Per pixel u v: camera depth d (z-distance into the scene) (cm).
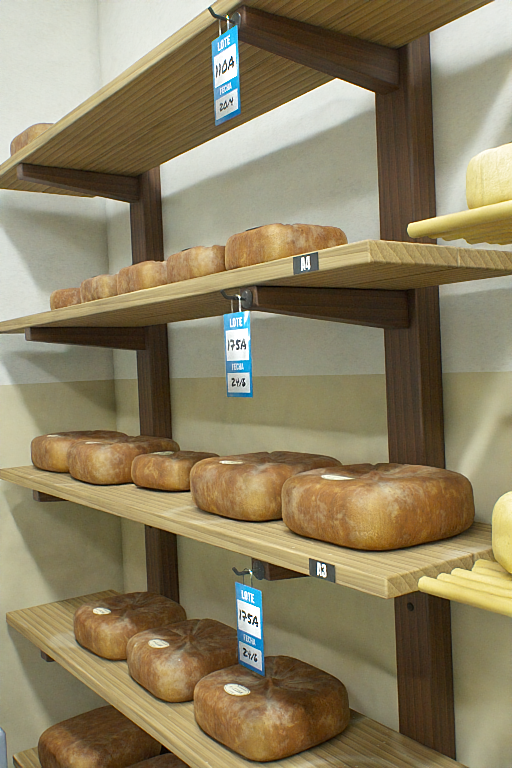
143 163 148.8
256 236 89.4
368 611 115.6
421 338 99.1
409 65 98.1
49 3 174.7
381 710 114.4
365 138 111.2
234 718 98.8
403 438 101.8
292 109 124.3
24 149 141.2
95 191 153.5
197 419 153.3
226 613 148.1
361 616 117.0
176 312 123.0
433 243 100.5
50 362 174.5
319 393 122.4
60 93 176.1
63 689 176.0
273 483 95.5
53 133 129.6
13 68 169.8
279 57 100.0
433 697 100.2
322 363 121.4
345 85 114.0
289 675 109.3
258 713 97.6
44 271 173.8
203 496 102.5
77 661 135.2
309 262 76.7
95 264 181.0
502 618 95.9
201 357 150.9
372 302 96.1
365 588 72.6
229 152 139.5
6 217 168.8
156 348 159.5
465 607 100.6
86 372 179.5
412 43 98.3
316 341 122.3
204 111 120.0
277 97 115.1
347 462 117.8
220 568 149.1
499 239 68.8
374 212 110.5
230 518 100.2
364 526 77.9
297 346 126.3
